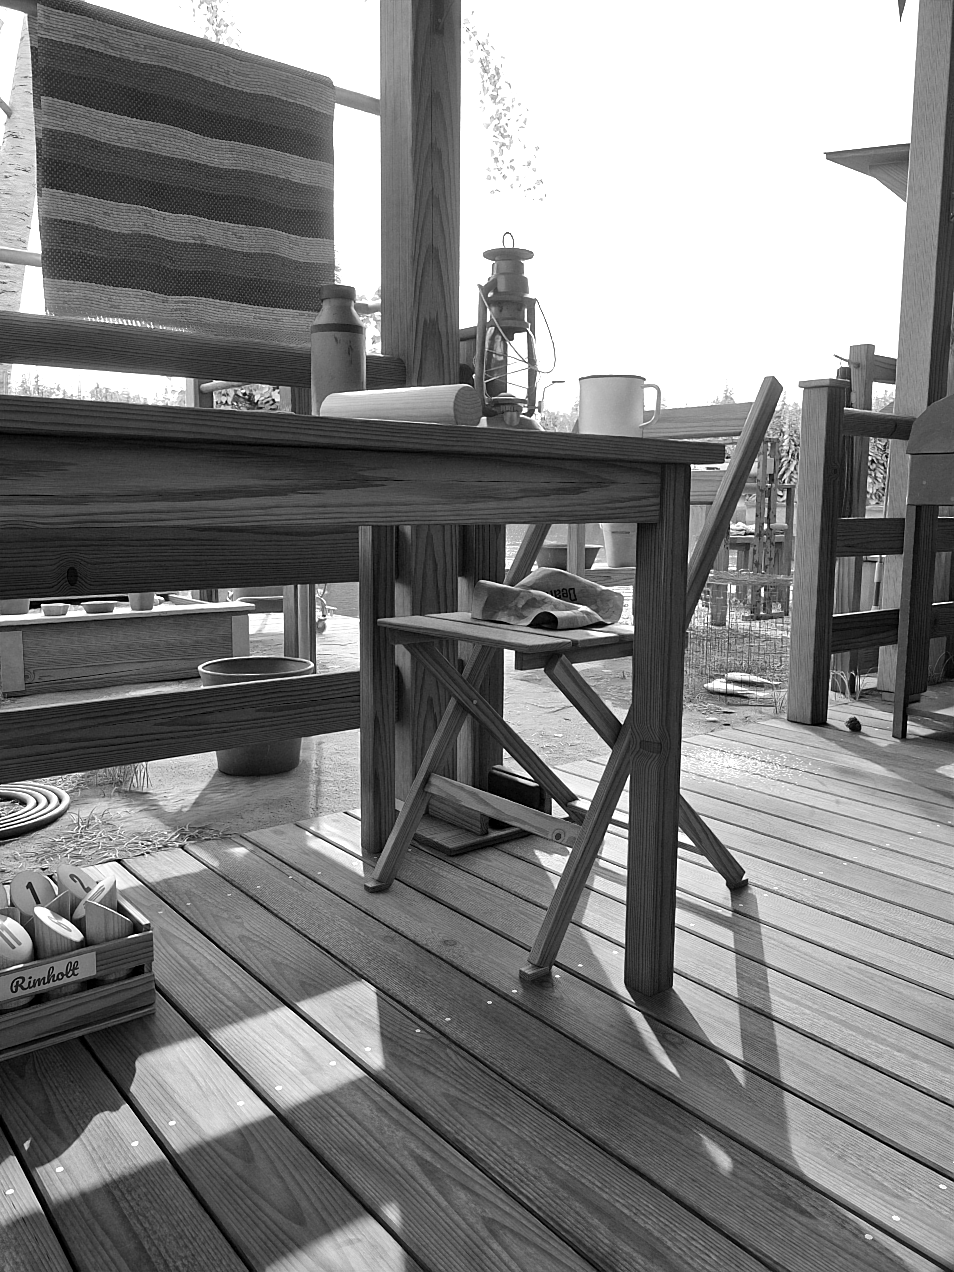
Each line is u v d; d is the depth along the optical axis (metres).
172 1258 0.896
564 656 1.430
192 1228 0.933
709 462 1.286
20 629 3.376
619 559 5.320
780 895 1.747
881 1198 0.982
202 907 1.663
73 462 0.833
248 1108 1.117
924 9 3.177
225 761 2.463
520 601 1.638
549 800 2.086
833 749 2.771
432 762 1.787
